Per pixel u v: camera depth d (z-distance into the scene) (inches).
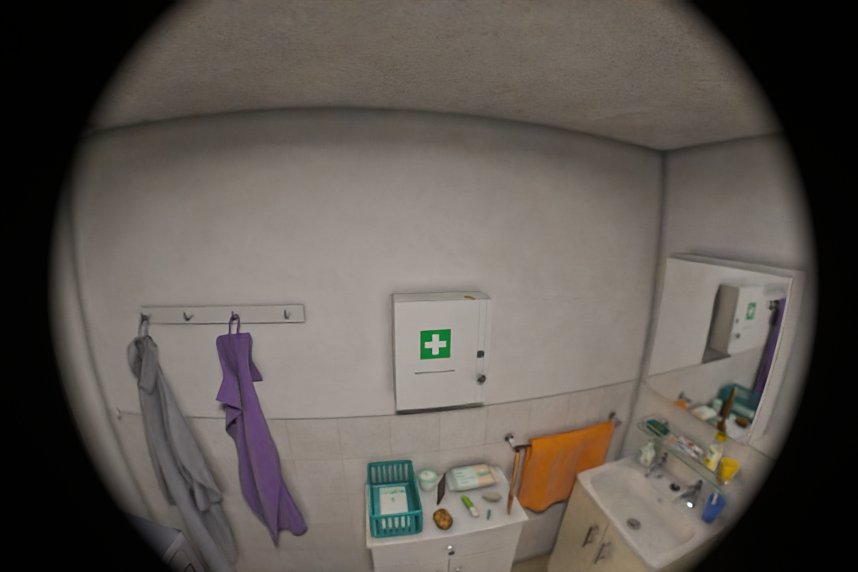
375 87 31.35
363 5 17.17
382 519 39.82
